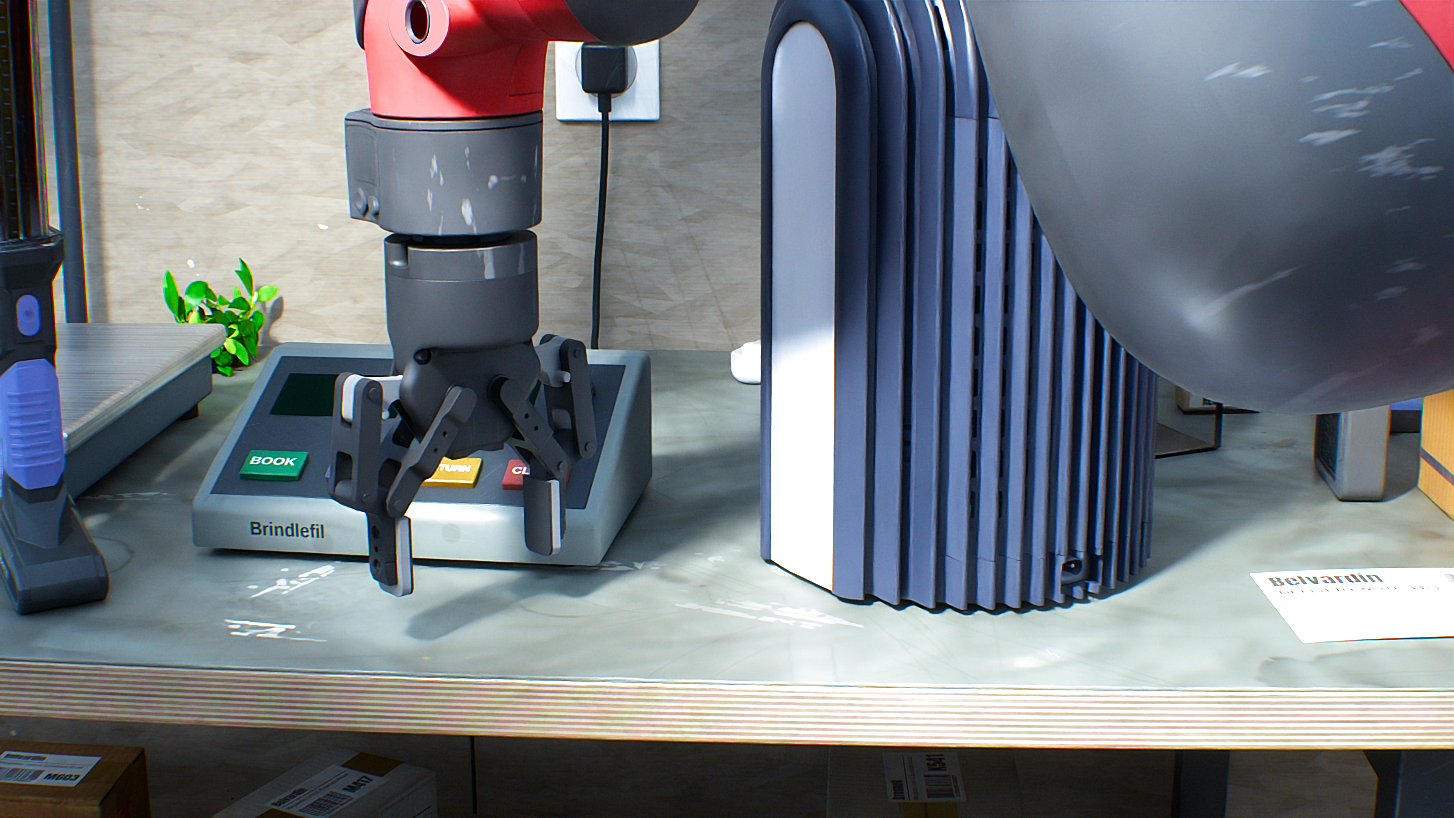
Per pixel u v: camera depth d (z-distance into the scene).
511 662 0.957
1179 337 0.447
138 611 1.023
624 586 1.065
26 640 0.979
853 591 1.030
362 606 1.033
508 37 0.891
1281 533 1.147
